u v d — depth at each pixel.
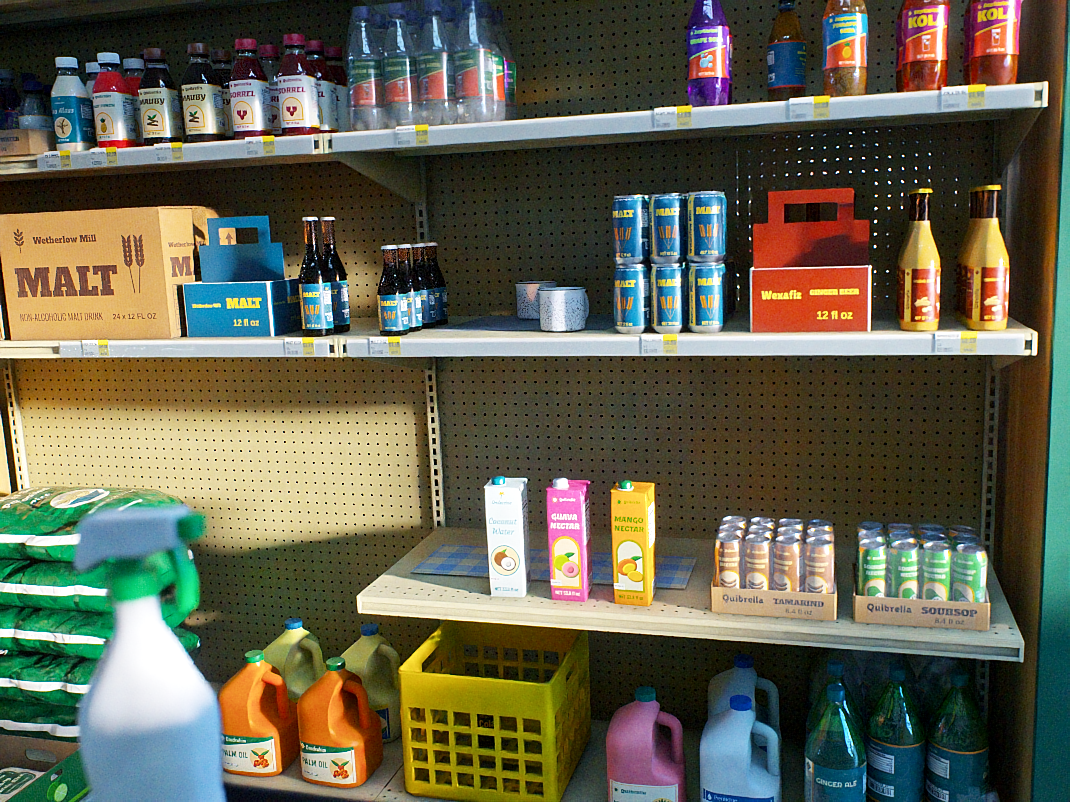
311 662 2.481
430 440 2.417
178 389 2.602
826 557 1.792
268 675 2.249
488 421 2.381
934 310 1.671
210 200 2.484
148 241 2.039
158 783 0.694
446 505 2.449
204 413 2.593
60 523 2.314
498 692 2.019
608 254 2.274
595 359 2.284
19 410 2.754
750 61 2.085
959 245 2.035
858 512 2.219
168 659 0.702
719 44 1.690
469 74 1.821
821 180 2.086
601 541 2.284
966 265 1.714
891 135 2.035
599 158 2.204
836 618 1.815
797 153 2.090
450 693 2.050
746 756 1.889
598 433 2.312
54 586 2.273
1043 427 1.705
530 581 2.031
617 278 1.806
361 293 2.415
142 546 0.683
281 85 1.911
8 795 2.122
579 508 1.907
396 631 2.547
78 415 2.703
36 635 2.319
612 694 2.413
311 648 2.421
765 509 2.236
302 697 2.176
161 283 2.048
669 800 1.952
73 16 2.329
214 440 2.645
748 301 2.169
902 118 1.878
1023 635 1.866
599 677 2.415
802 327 1.732
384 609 2.022
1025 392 1.868
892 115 1.606
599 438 2.313
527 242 2.281
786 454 2.241
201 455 2.617
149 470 2.670
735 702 1.938
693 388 2.234
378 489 2.492
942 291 2.059
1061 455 1.662
